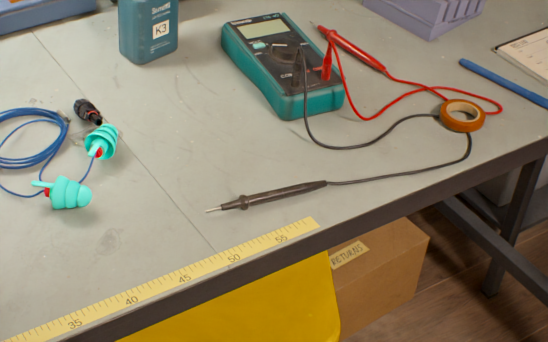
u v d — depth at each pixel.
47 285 0.772
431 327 1.801
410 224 1.770
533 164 1.644
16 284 0.770
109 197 0.860
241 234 0.837
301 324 0.932
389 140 0.960
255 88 1.012
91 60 1.027
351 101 0.955
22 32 1.059
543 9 1.198
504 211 1.802
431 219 2.039
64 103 0.963
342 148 0.940
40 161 0.884
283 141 0.945
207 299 0.808
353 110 0.960
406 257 1.731
